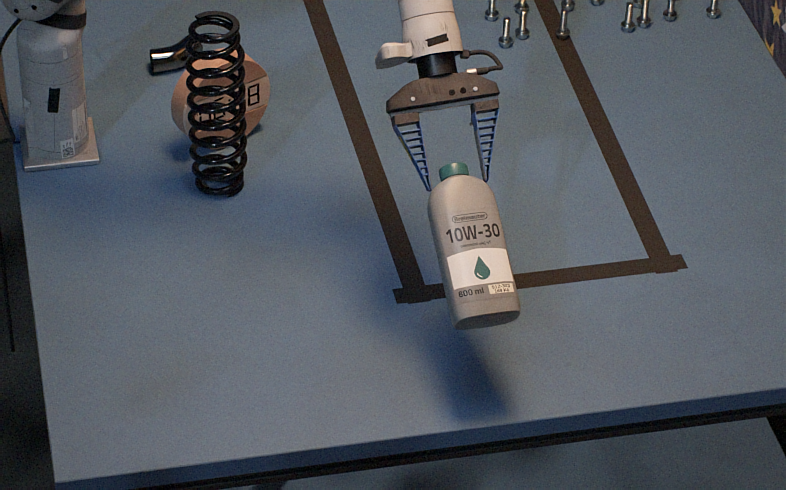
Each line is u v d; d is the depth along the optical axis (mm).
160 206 3177
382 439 2811
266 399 2864
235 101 3096
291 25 3553
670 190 3232
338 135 3321
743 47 3530
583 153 3298
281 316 2993
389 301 3023
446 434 2828
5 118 3254
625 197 3216
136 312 2994
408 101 2821
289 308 3007
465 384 2895
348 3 3607
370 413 2848
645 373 2919
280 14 3577
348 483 3471
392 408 2856
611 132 3341
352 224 3153
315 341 2955
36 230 3128
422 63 2832
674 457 3532
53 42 3123
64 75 3156
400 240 3127
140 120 3341
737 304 3033
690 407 2890
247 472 2797
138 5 3590
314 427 2825
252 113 3287
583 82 3444
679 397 2884
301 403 2860
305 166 3259
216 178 3164
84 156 3250
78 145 3245
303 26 3551
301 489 3458
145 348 2937
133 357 2922
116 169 3243
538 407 2863
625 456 3531
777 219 3183
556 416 2851
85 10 3146
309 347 2945
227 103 3094
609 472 3502
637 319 3004
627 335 2978
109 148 3283
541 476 3492
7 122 3255
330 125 3341
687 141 3328
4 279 3423
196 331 2966
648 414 2882
